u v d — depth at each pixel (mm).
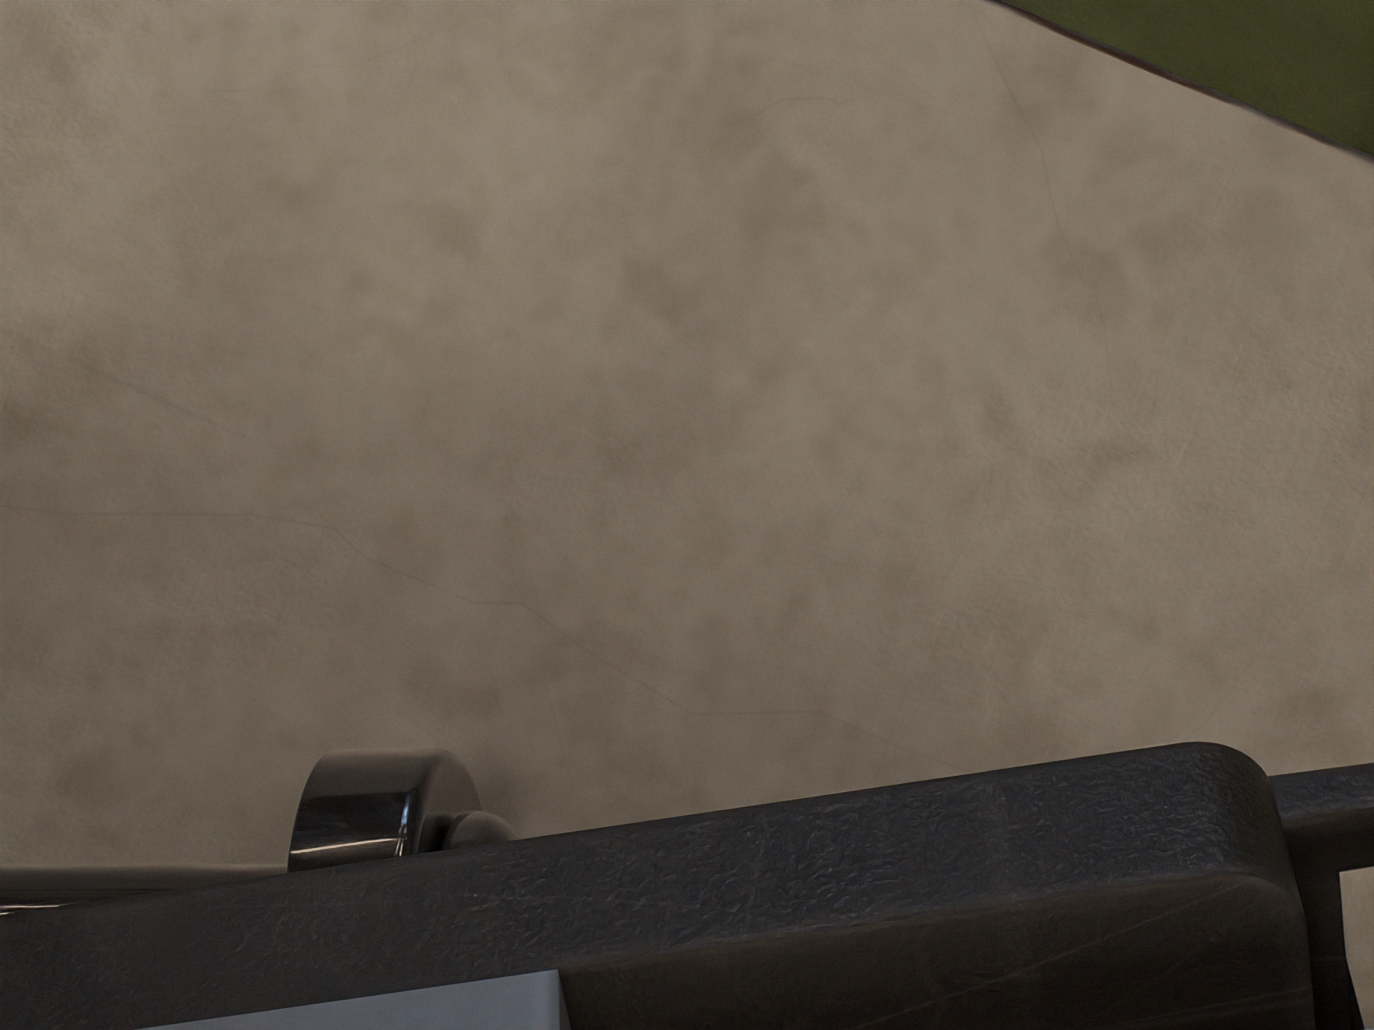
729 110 264
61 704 265
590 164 264
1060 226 263
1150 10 1111
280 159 265
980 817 138
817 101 264
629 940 135
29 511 265
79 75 265
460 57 264
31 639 265
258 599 265
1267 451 263
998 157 263
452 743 264
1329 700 262
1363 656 262
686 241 264
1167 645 263
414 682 264
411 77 265
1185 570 263
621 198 264
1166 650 263
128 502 265
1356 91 1110
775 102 264
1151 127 263
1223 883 134
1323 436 263
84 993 137
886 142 264
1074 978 136
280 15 265
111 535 265
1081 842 136
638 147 264
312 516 265
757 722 264
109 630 265
